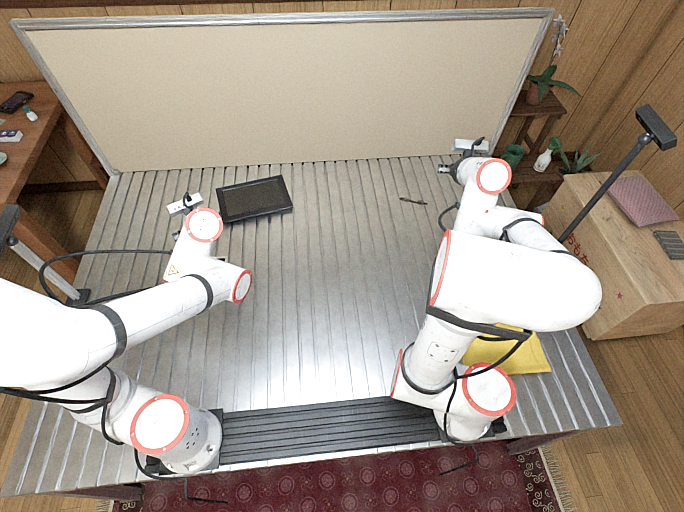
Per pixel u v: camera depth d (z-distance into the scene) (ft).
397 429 3.174
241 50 3.913
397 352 3.697
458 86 4.522
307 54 4.019
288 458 3.151
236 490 4.950
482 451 5.286
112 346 1.661
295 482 5.018
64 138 6.950
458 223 2.932
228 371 3.551
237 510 4.827
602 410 3.446
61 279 3.654
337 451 3.141
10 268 6.830
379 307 3.975
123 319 1.735
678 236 5.653
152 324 1.891
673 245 5.560
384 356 3.671
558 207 6.720
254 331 3.828
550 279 1.580
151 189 4.875
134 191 4.841
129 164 4.945
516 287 1.591
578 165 7.919
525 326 1.691
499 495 4.990
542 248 2.094
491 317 1.703
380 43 4.006
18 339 1.408
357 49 4.032
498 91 4.637
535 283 1.582
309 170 5.143
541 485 5.066
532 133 8.143
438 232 4.576
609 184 3.166
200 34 3.745
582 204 6.072
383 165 5.237
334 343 3.735
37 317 1.469
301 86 4.309
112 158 4.839
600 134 8.060
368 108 4.638
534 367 3.583
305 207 4.808
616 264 5.544
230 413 3.214
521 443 4.922
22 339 1.413
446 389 2.693
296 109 4.544
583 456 5.299
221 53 3.916
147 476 3.050
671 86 6.446
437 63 4.257
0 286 1.550
